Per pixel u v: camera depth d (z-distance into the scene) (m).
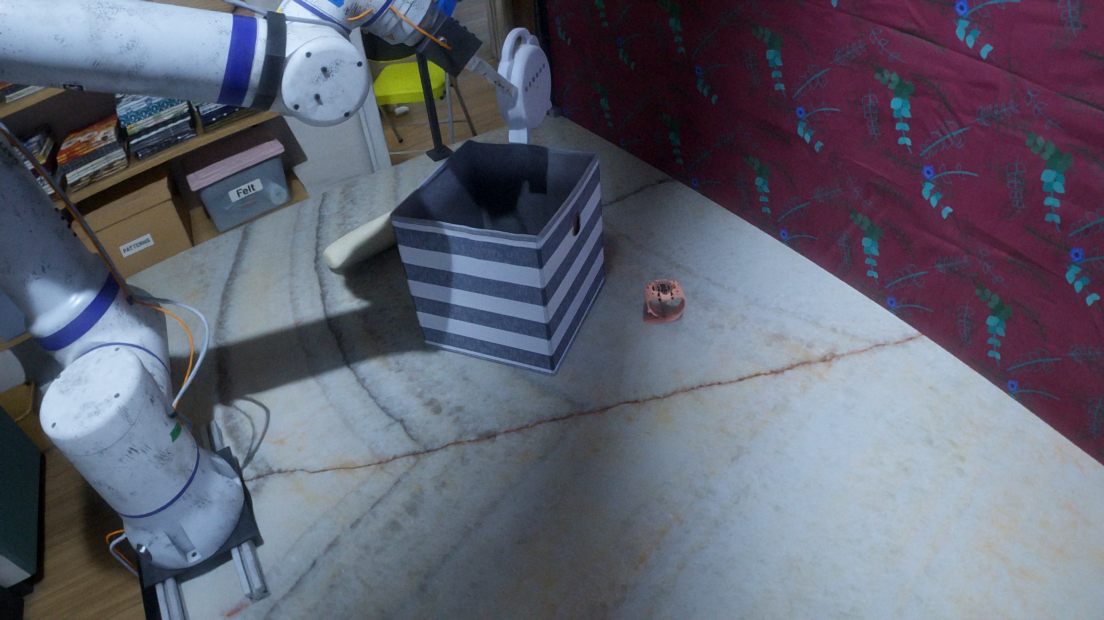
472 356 1.099
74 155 1.506
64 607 1.423
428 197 1.049
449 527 0.845
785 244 1.274
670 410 0.974
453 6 0.817
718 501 0.841
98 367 0.677
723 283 1.197
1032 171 0.738
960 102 0.800
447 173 1.091
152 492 0.695
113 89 0.519
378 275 1.311
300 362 1.125
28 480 1.618
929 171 0.901
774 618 0.700
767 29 1.065
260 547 0.829
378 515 0.866
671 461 0.900
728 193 1.364
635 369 1.047
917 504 0.790
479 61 0.853
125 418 0.640
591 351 1.088
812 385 0.982
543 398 1.016
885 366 0.995
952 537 0.740
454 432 0.976
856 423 0.913
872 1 0.852
